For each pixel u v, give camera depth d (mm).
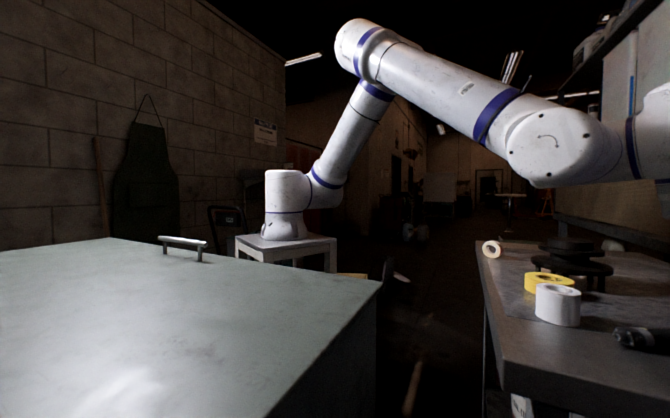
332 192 1116
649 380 296
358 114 884
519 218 10009
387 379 1509
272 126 2890
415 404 1332
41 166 1320
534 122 354
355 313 328
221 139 2292
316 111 6786
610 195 1378
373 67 628
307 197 1092
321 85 6691
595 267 565
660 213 1025
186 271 498
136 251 662
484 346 1077
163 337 274
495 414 959
